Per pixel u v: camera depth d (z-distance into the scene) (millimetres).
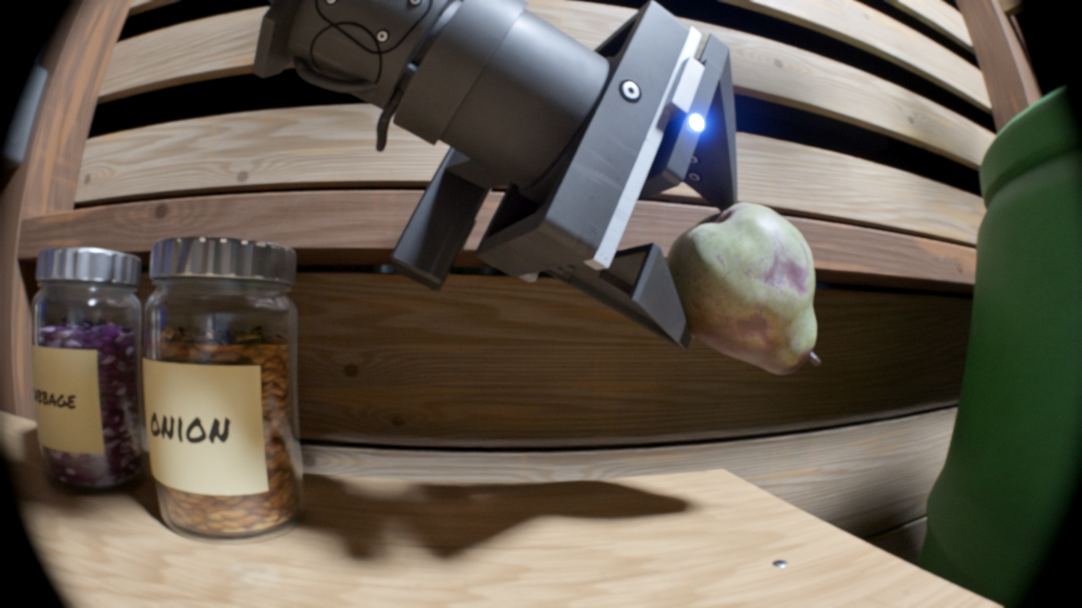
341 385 380
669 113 157
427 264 221
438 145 398
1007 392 189
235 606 122
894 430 457
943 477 273
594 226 144
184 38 362
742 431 427
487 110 147
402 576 169
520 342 402
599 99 150
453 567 182
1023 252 184
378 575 168
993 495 179
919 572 136
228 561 152
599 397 410
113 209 273
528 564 188
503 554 198
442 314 394
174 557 141
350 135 387
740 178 435
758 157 439
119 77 348
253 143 374
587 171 144
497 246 174
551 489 292
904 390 461
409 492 273
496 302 400
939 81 507
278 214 295
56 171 297
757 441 430
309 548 181
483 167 212
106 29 317
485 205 315
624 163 149
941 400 472
